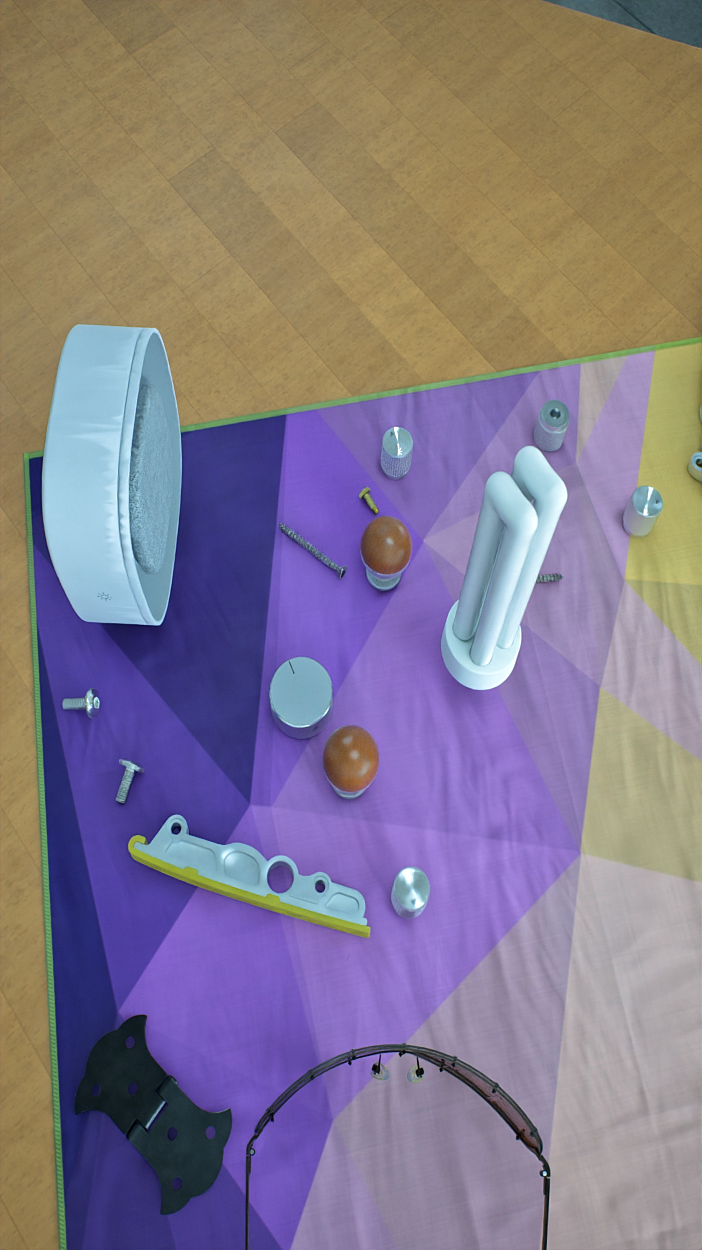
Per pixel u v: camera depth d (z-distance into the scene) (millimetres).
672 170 664
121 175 647
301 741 506
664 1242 427
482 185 653
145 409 462
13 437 570
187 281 616
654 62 702
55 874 477
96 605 475
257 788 496
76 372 442
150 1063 442
